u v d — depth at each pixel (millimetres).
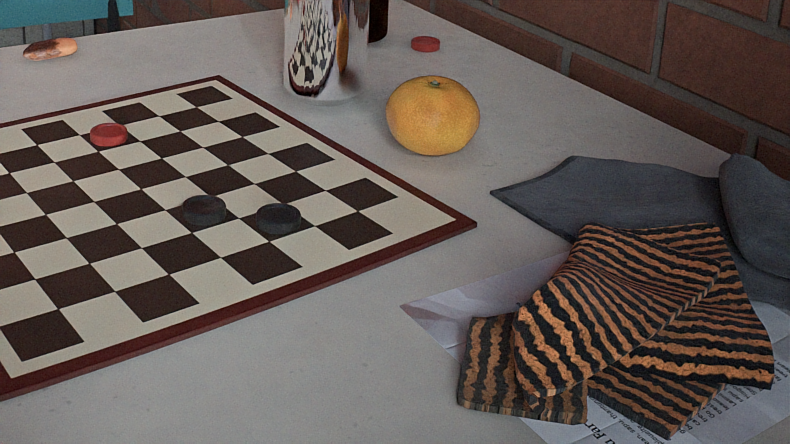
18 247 544
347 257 531
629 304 433
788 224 479
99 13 1328
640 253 498
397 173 639
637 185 591
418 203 589
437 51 870
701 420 387
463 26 999
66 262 529
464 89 660
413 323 475
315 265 523
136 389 429
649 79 765
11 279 511
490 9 958
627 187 591
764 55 648
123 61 856
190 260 531
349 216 576
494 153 663
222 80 797
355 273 518
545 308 416
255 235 556
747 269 483
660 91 754
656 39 753
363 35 739
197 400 421
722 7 683
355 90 746
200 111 735
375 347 457
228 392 427
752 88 661
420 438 392
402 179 630
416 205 586
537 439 386
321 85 737
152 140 685
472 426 398
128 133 697
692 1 713
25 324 471
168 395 425
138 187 616
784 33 634
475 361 432
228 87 782
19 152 667
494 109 739
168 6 1890
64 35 2413
